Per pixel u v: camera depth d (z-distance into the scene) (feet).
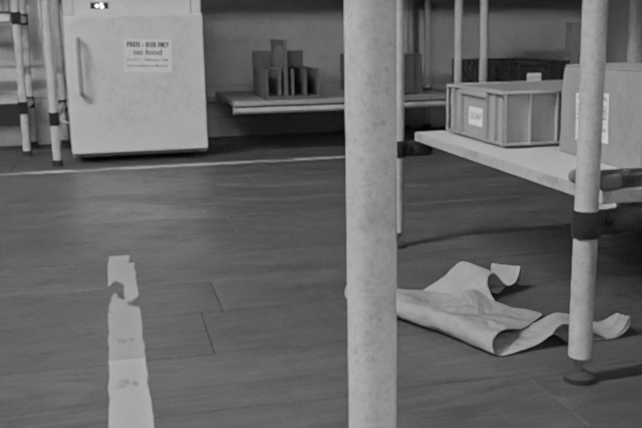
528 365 3.731
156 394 3.497
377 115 1.523
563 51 13.228
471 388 3.503
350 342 1.636
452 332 4.003
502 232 6.174
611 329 4.109
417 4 12.542
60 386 3.591
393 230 1.585
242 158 10.024
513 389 3.485
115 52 9.600
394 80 1.535
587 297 3.447
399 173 5.670
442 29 12.706
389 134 1.541
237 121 12.212
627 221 3.414
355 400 1.646
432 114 12.880
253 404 3.388
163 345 4.047
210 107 12.124
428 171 8.881
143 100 9.771
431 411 3.298
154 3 9.750
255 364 3.797
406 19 12.278
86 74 9.572
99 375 3.701
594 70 3.269
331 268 5.313
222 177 8.729
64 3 9.524
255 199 7.550
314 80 10.536
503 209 6.956
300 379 3.624
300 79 10.578
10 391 3.547
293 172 8.963
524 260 5.419
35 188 8.286
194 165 9.538
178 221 6.718
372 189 1.549
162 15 9.646
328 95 10.874
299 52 11.194
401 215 5.734
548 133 4.799
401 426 3.178
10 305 4.686
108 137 9.757
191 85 9.865
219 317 4.433
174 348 4.006
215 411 3.330
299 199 7.516
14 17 10.153
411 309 4.214
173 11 9.815
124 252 5.789
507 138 4.746
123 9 9.683
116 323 4.358
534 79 10.973
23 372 3.746
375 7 1.486
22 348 4.036
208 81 12.049
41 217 6.953
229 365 3.790
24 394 3.515
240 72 12.130
